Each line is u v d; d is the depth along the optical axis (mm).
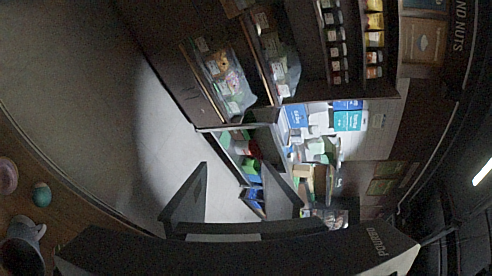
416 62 1016
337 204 3033
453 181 1596
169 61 1158
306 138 2199
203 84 1273
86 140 810
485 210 417
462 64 747
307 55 1378
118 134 1039
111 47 916
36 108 475
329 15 938
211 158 2050
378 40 960
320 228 52
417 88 1187
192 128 1775
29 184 132
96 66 835
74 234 200
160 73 1269
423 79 1094
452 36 646
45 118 538
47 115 550
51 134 581
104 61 886
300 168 1958
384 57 1128
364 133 1845
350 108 1598
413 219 2901
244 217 2727
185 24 905
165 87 1443
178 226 51
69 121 695
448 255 1122
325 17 956
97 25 763
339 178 2620
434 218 1997
